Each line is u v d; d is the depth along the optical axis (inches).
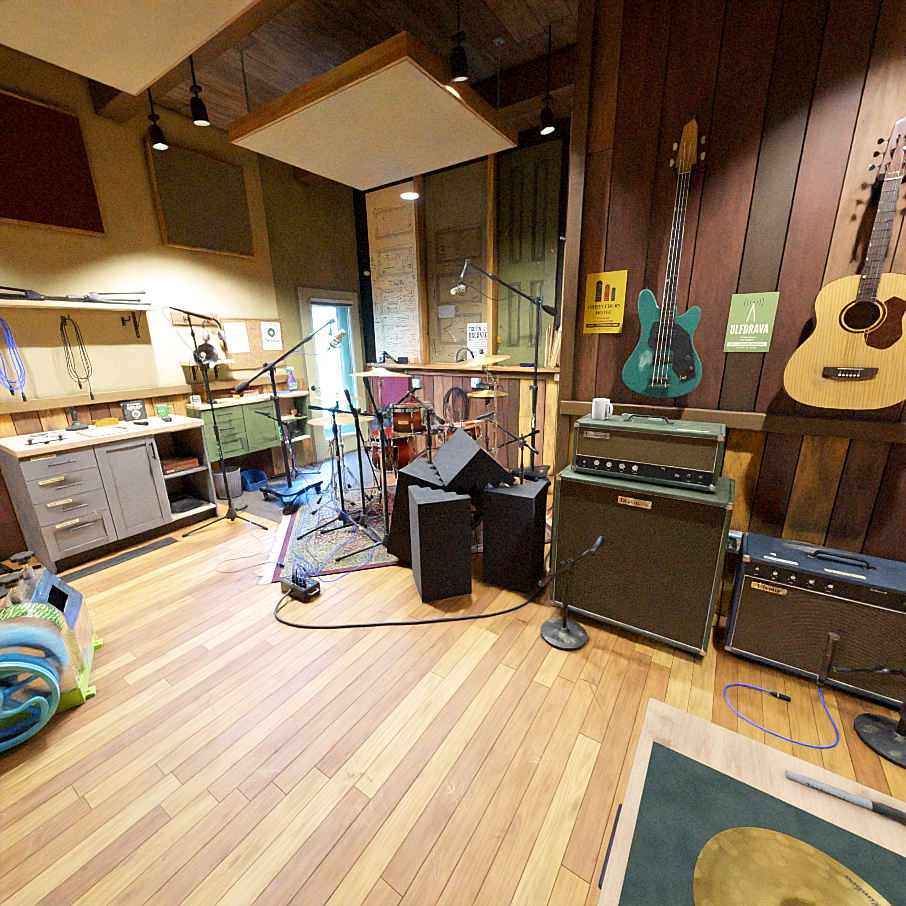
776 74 64.37
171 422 129.40
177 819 52.59
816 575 65.09
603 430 77.26
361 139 107.37
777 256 69.40
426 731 63.60
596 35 75.65
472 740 62.03
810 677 68.92
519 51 110.25
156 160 131.24
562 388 94.04
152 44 76.11
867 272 59.58
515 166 155.59
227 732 64.13
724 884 20.99
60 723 66.26
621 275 82.79
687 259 76.29
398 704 68.41
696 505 69.16
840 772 56.47
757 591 70.44
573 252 85.82
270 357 174.57
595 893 44.81
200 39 75.11
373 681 73.06
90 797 55.36
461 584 95.99
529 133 152.25
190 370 149.95
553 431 171.46
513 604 93.10
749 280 72.15
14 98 105.11
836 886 20.79
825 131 63.02
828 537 74.75
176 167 135.93
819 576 65.35
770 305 71.35
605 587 81.81
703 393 80.05
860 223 63.30
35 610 65.39
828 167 63.76
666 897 20.73
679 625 75.57
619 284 83.37
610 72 75.83
